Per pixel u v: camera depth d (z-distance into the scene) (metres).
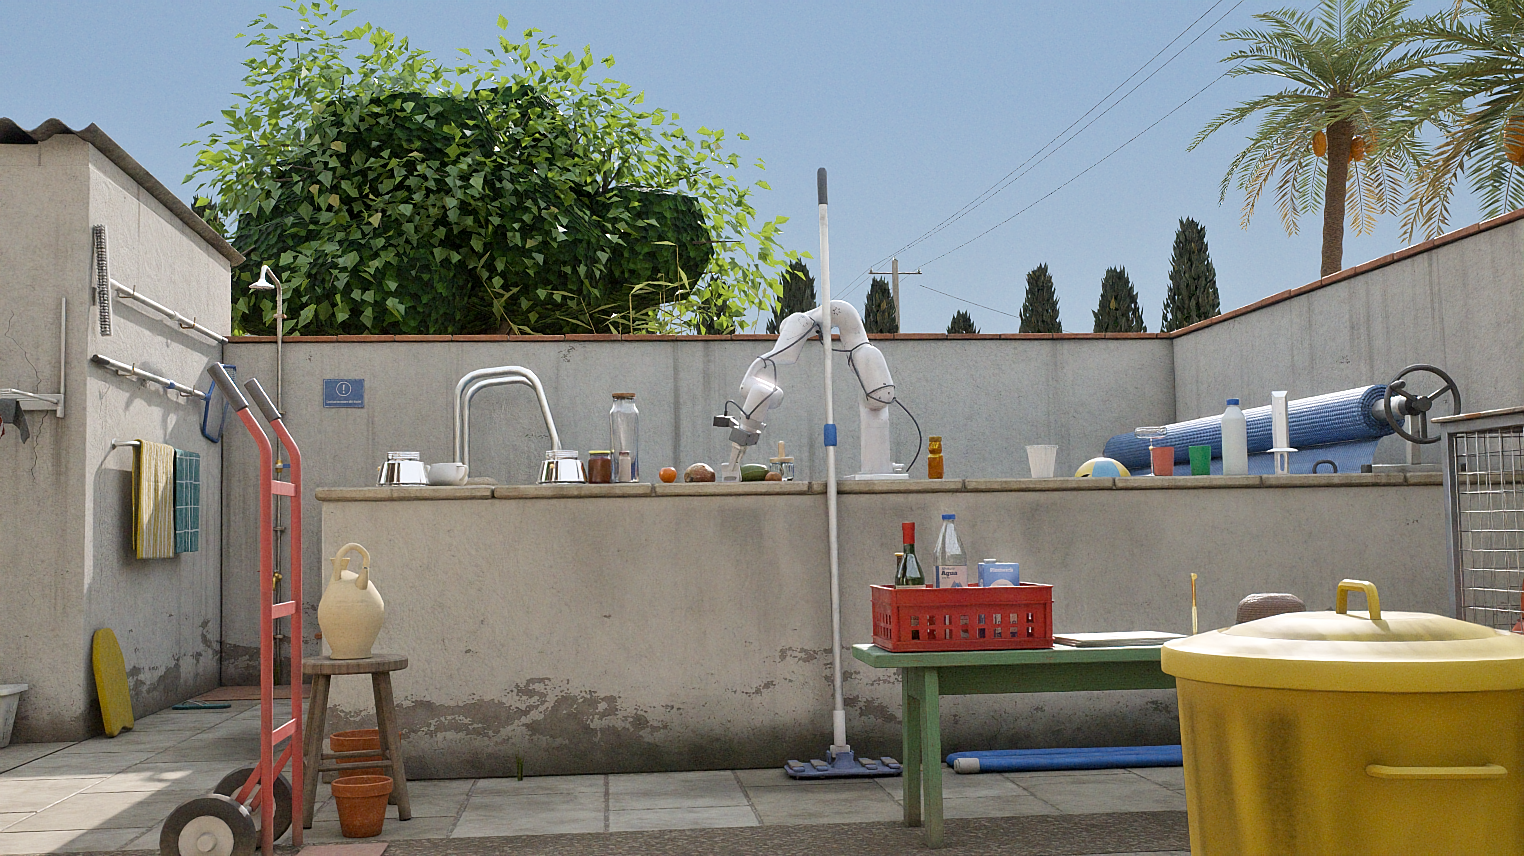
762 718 4.653
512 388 7.826
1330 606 4.867
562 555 4.625
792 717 4.663
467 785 4.434
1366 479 4.889
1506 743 1.431
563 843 3.572
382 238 12.975
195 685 7.141
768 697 4.660
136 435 6.277
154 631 6.502
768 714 4.656
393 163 12.870
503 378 7.668
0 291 5.667
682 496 4.678
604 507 4.649
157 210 6.622
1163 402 8.181
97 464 5.785
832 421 4.707
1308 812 1.459
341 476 7.707
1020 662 3.491
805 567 4.700
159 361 6.619
